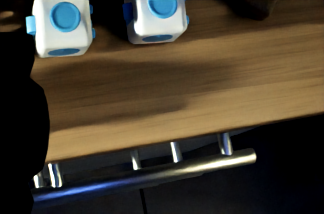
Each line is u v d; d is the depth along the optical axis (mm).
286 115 512
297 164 1266
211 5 510
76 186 536
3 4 478
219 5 511
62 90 480
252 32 514
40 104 86
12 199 78
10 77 77
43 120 87
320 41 525
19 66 79
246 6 497
